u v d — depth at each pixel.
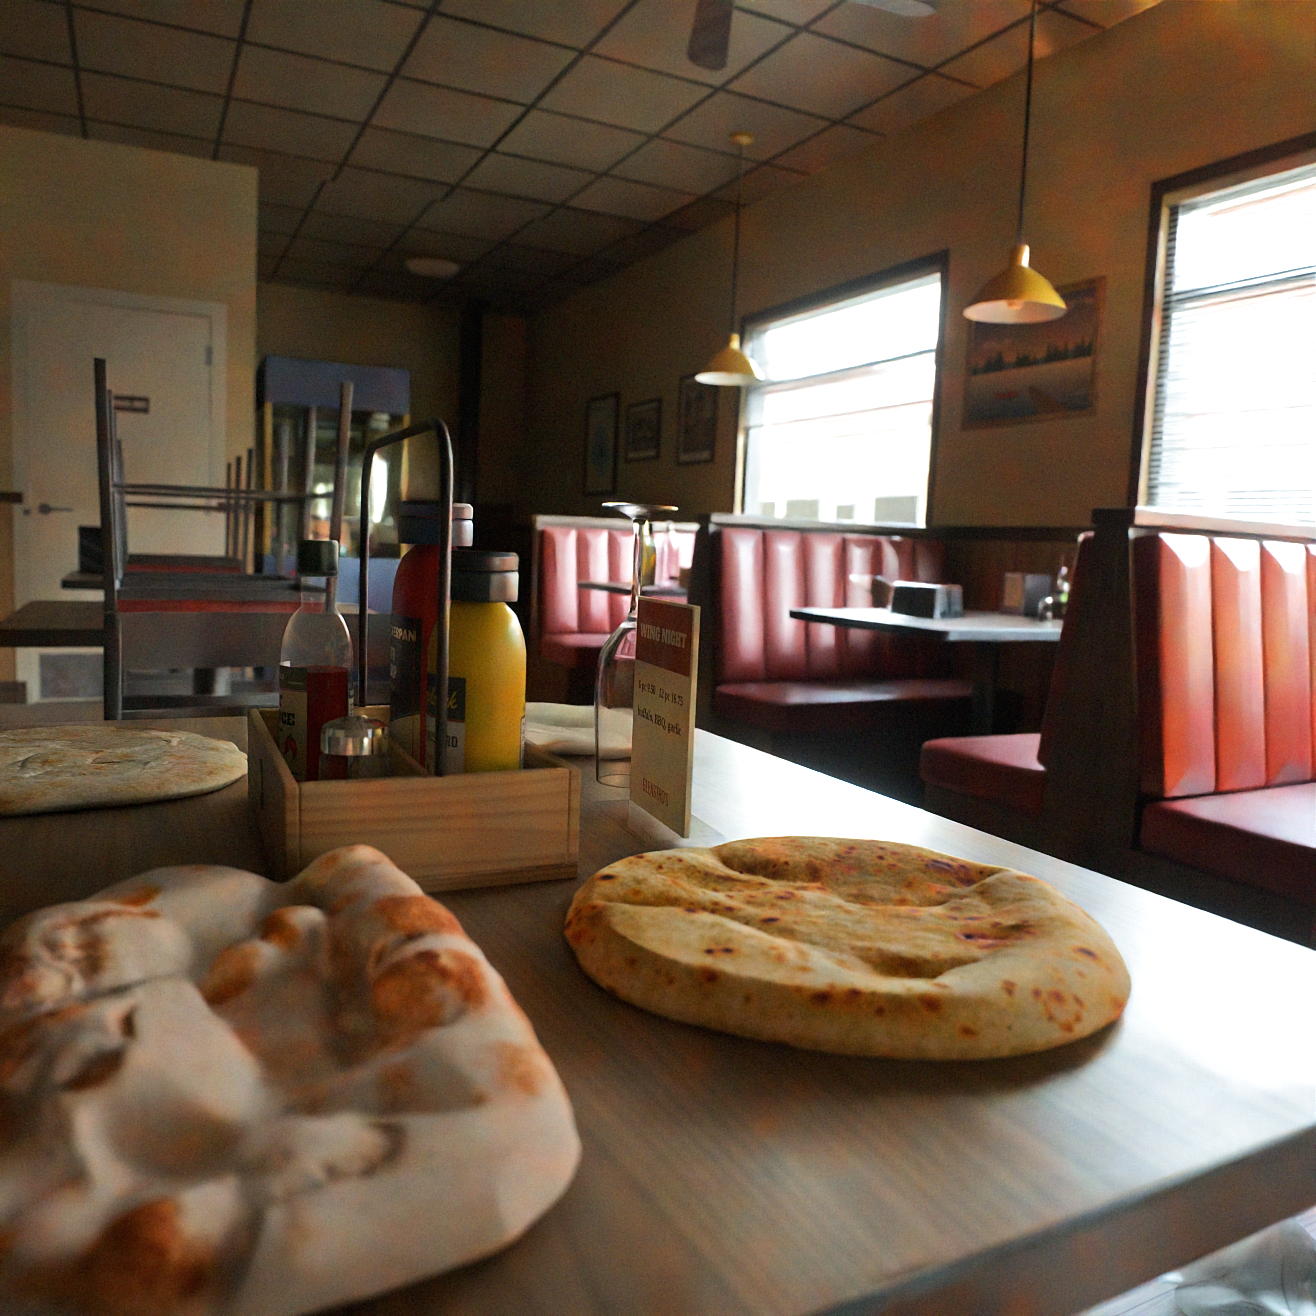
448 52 4.035
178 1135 0.287
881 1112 0.344
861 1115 0.342
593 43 3.910
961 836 0.697
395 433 0.619
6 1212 0.249
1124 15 3.495
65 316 5.105
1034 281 3.181
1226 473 3.248
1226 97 3.191
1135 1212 0.299
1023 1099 0.356
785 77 4.136
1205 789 2.234
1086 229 3.697
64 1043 0.289
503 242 6.650
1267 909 1.948
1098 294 3.630
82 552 3.717
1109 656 2.273
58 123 4.846
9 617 1.946
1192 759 2.195
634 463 7.095
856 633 4.070
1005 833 2.555
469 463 8.474
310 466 2.262
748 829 0.693
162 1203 0.237
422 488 8.754
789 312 5.403
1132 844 2.233
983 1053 0.377
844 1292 0.257
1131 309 3.536
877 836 0.689
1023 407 3.970
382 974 0.358
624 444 7.236
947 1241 0.278
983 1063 0.381
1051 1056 0.388
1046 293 3.167
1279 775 2.351
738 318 5.858
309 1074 0.327
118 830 0.621
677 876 0.544
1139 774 2.222
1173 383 3.467
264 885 0.456
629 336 7.143
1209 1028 0.416
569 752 0.899
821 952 0.454
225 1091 0.301
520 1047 0.326
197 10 3.738
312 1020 0.351
